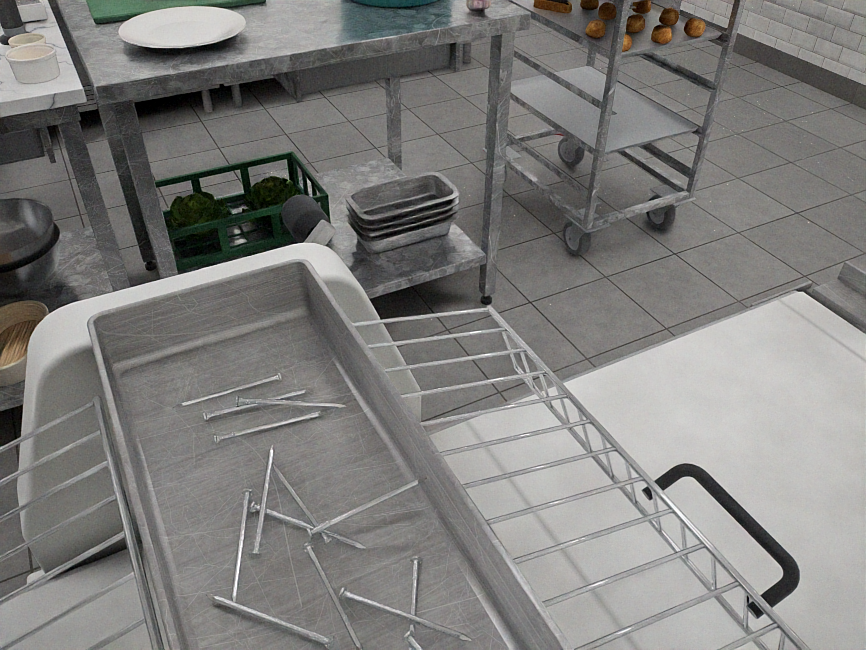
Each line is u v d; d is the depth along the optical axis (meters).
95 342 0.456
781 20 3.806
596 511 0.639
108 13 1.711
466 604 0.375
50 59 1.427
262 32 1.664
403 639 0.352
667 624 0.561
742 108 3.537
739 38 4.056
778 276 2.495
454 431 0.709
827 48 3.628
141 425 0.466
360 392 0.486
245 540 0.402
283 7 1.802
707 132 2.419
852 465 0.680
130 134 1.534
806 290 0.905
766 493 0.655
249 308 0.530
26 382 0.536
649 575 0.593
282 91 3.651
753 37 3.984
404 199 2.311
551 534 0.621
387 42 1.656
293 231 0.624
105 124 2.148
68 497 0.559
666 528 0.627
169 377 0.499
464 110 3.496
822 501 0.649
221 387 0.492
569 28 2.305
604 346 2.215
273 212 2.187
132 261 2.533
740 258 2.574
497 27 1.765
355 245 2.261
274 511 0.412
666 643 0.550
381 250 2.221
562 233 2.688
